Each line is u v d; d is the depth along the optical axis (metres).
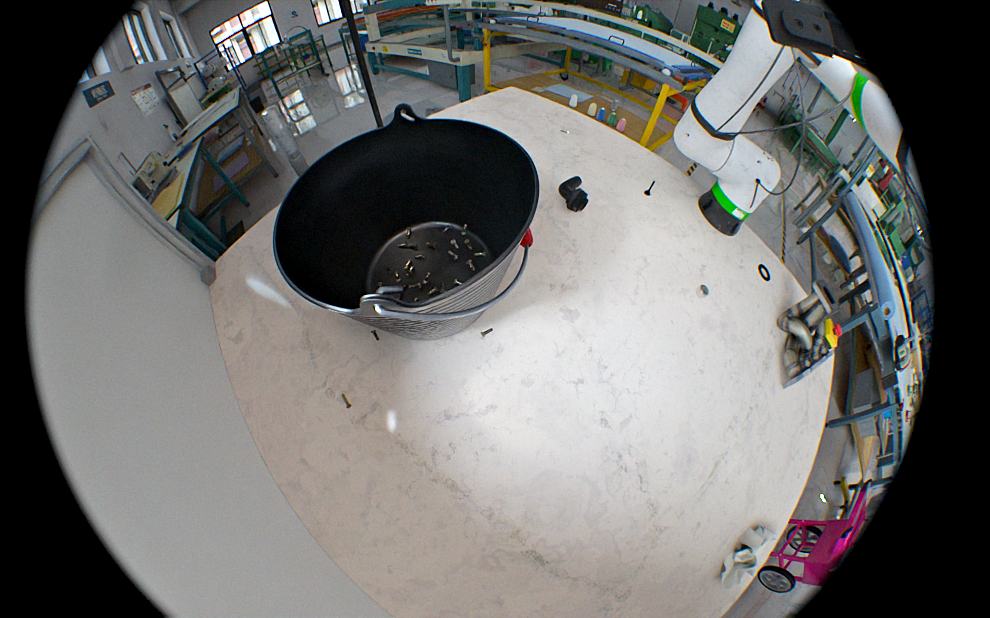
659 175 0.624
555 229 0.528
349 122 2.148
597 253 0.500
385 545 0.276
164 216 0.578
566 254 0.500
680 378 0.381
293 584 0.149
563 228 0.529
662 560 0.229
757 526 0.200
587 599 0.213
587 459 0.336
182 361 0.277
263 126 2.525
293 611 0.103
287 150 0.719
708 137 0.367
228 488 0.204
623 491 0.306
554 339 0.425
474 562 0.266
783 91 3.105
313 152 1.937
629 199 0.572
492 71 2.667
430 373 0.406
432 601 0.226
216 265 0.527
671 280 0.469
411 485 0.326
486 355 0.417
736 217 0.474
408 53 2.100
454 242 0.484
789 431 0.284
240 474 0.248
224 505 0.173
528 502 0.312
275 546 0.189
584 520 0.290
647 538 0.258
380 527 0.291
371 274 0.485
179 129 1.439
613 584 0.222
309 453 0.340
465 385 0.396
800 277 1.246
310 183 0.322
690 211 0.561
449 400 0.386
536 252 0.503
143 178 0.529
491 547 0.278
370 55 2.609
